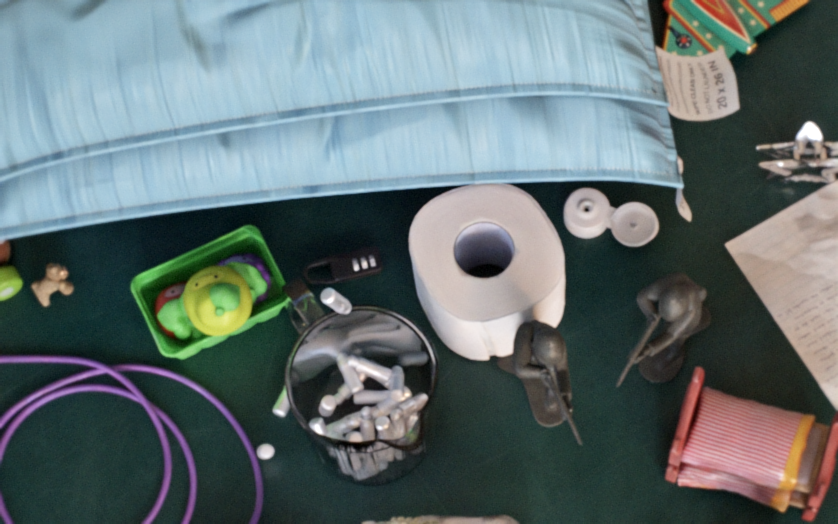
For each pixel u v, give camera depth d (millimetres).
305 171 1684
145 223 1890
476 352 1813
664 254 1859
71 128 1600
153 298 1829
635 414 1813
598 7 1612
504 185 1788
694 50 1900
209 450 1819
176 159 1672
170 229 1887
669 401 1816
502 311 1750
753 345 1829
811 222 1863
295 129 1665
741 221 1867
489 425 1816
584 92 1631
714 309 1842
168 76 1578
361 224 1881
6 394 1842
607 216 1856
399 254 1871
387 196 1889
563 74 1618
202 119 1616
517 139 1672
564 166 1695
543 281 1756
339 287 1863
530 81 1621
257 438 1821
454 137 1668
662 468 1797
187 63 1576
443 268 1765
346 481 1805
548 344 1681
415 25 1576
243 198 1702
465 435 1814
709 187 1878
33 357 1847
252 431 1823
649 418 1811
